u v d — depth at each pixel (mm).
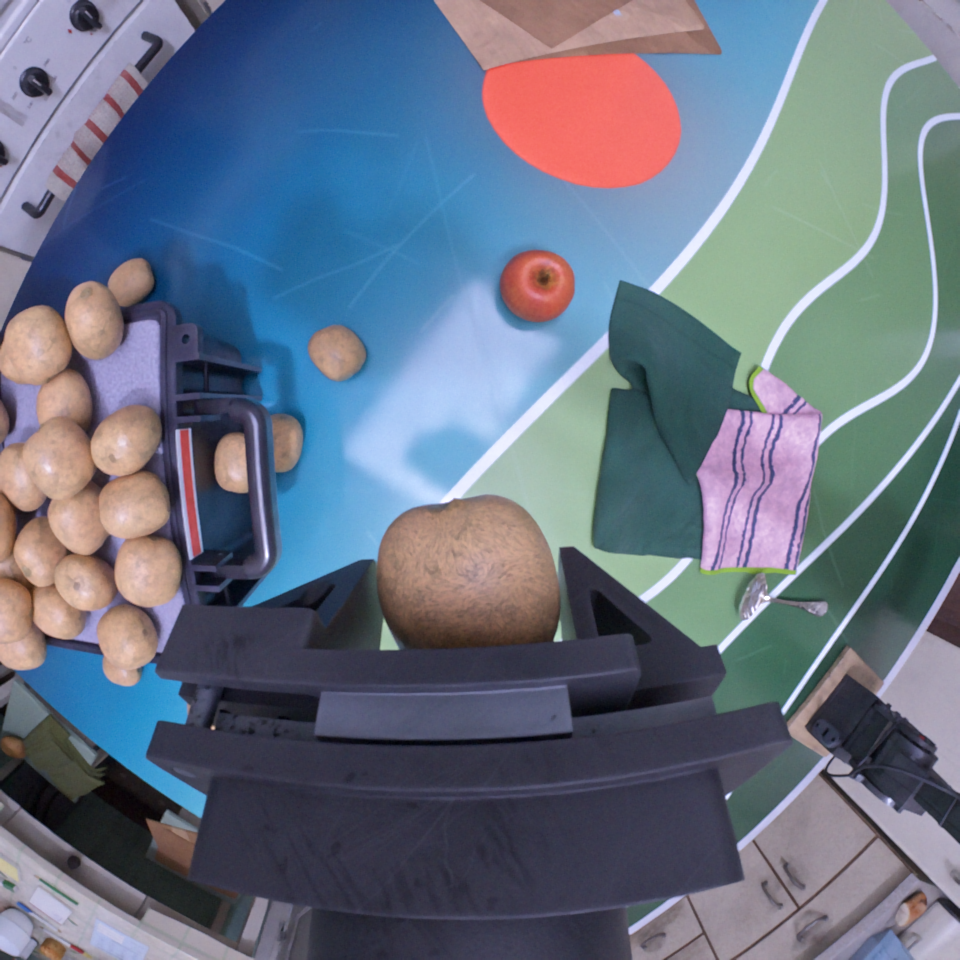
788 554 451
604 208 397
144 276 357
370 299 402
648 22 357
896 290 420
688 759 54
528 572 105
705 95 377
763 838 1083
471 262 401
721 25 360
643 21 357
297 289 396
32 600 240
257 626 79
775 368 428
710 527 434
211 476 342
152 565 249
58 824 982
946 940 557
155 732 61
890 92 374
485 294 406
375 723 66
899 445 451
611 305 412
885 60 366
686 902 1119
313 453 420
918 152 390
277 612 81
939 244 412
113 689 449
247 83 354
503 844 51
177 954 623
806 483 432
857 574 474
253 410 286
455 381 417
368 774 57
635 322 403
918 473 459
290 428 377
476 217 394
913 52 362
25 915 601
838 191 399
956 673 833
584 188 393
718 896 1046
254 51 347
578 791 56
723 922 957
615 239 403
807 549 462
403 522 114
